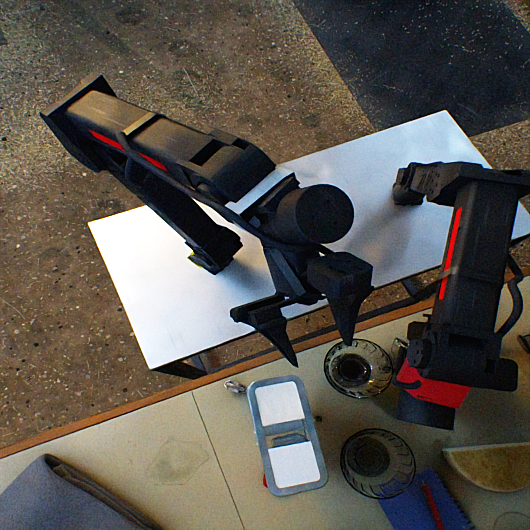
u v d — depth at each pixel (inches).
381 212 36.31
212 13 86.48
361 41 84.28
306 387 30.13
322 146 76.34
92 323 65.24
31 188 72.92
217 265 29.95
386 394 30.03
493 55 83.20
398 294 67.15
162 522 27.37
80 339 64.42
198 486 28.04
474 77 81.47
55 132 21.97
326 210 15.85
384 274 34.41
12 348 63.93
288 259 18.18
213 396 29.88
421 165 31.03
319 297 18.57
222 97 79.71
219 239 29.17
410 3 87.53
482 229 19.23
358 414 29.57
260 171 17.19
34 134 76.61
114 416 29.44
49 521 25.02
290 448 19.31
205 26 85.36
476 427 29.39
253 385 20.16
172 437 29.00
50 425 60.39
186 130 18.36
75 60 82.23
